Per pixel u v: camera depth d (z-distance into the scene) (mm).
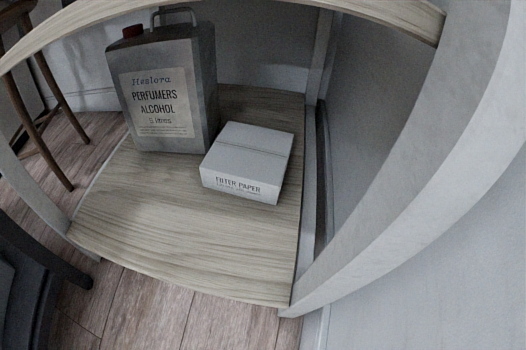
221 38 548
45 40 64
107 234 316
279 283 286
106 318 343
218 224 341
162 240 319
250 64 606
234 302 399
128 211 346
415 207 66
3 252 242
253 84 660
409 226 75
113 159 422
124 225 329
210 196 372
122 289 391
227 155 362
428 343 82
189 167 411
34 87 669
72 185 544
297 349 339
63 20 57
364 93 298
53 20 55
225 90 597
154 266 292
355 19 325
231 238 327
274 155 365
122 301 374
